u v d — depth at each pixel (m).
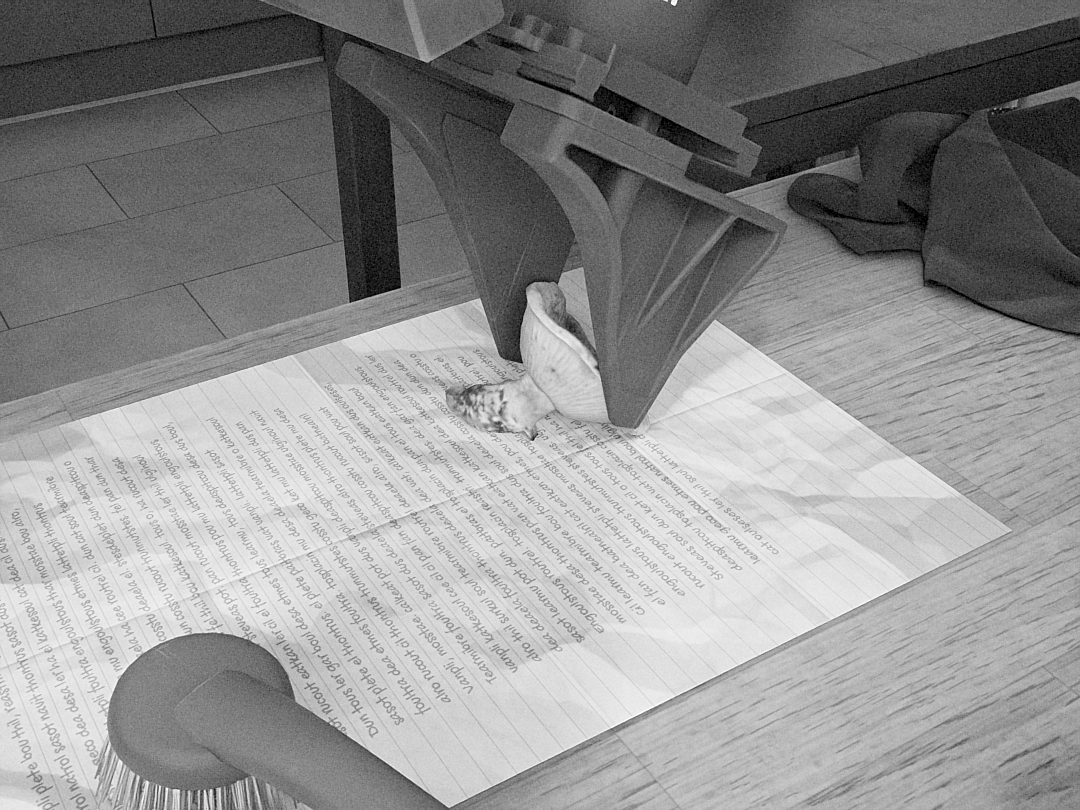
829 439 0.446
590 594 0.383
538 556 0.396
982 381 0.476
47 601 0.379
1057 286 0.526
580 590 0.384
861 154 0.588
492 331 0.448
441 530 0.406
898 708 0.348
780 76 0.669
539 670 0.358
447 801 0.322
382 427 0.450
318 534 0.404
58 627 0.371
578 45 0.338
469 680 0.355
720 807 0.321
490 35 0.349
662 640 0.368
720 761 0.333
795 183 0.583
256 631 0.370
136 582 0.386
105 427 0.450
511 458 0.436
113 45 2.932
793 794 0.325
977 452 0.441
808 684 0.355
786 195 0.601
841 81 0.674
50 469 0.430
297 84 3.159
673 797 0.324
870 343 0.497
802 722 0.344
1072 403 0.465
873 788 0.326
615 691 0.352
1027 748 0.337
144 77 3.071
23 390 2.084
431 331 0.502
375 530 0.406
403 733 0.340
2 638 0.367
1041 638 0.369
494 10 0.305
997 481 0.428
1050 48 0.758
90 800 0.322
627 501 0.418
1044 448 0.443
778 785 0.327
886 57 0.693
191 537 0.403
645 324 0.397
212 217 2.581
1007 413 0.460
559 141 0.325
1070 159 0.594
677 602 0.380
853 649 0.366
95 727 0.341
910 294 0.527
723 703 0.349
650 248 0.387
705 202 0.376
